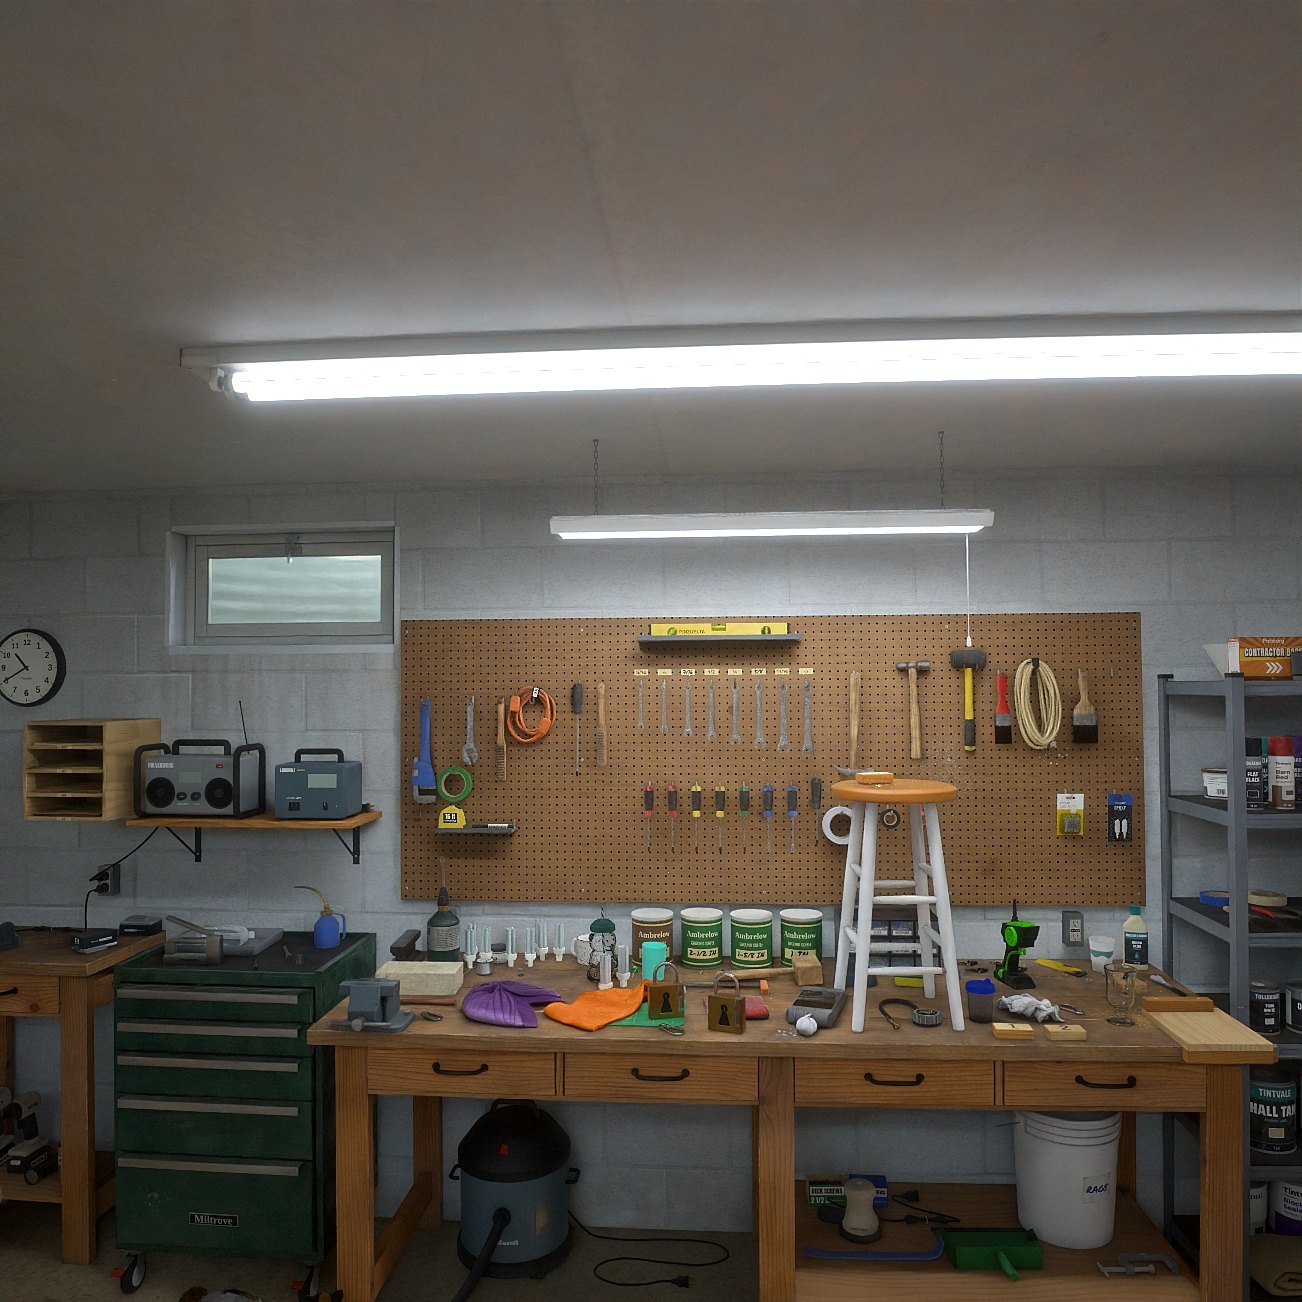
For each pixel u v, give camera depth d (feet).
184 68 3.454
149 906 10.685
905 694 10.069
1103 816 9.873
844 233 4.816
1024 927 8.815
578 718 10.171
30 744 9.893
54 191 4.303
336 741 10.586
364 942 10.037
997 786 9.966
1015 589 10.086
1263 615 9.883
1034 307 5.769
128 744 10.144
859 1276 8.195
